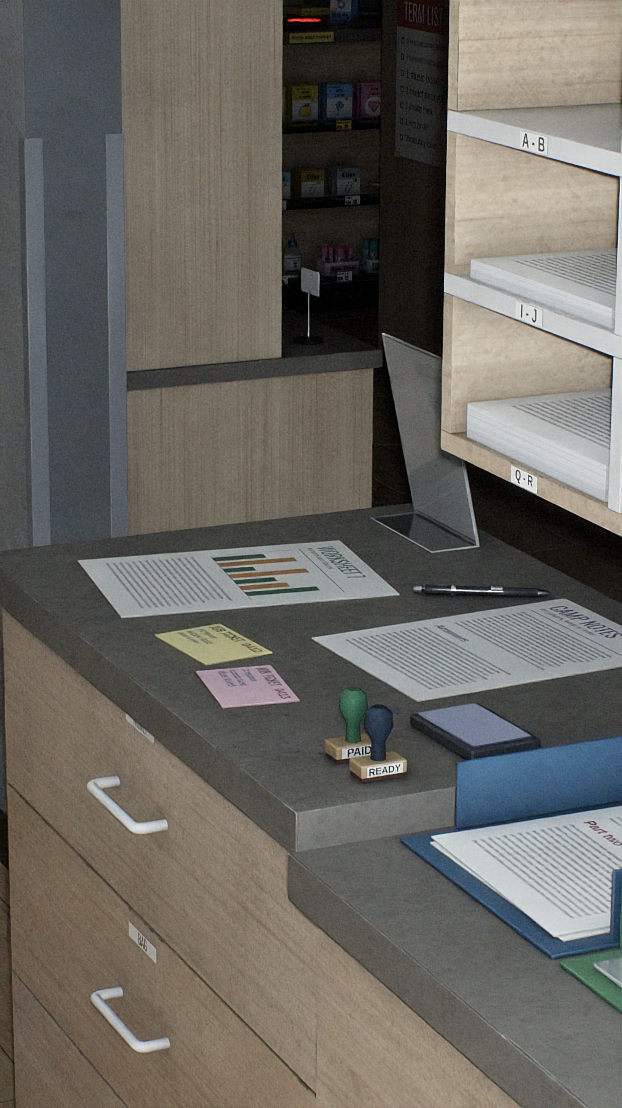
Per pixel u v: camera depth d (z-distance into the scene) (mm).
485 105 2110
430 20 7091
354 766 2383
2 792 4495
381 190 7460
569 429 2072
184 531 3131
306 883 2199
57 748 2947
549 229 2161
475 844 2225
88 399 4180
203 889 2598
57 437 4175
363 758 2389
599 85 2147
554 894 2129
